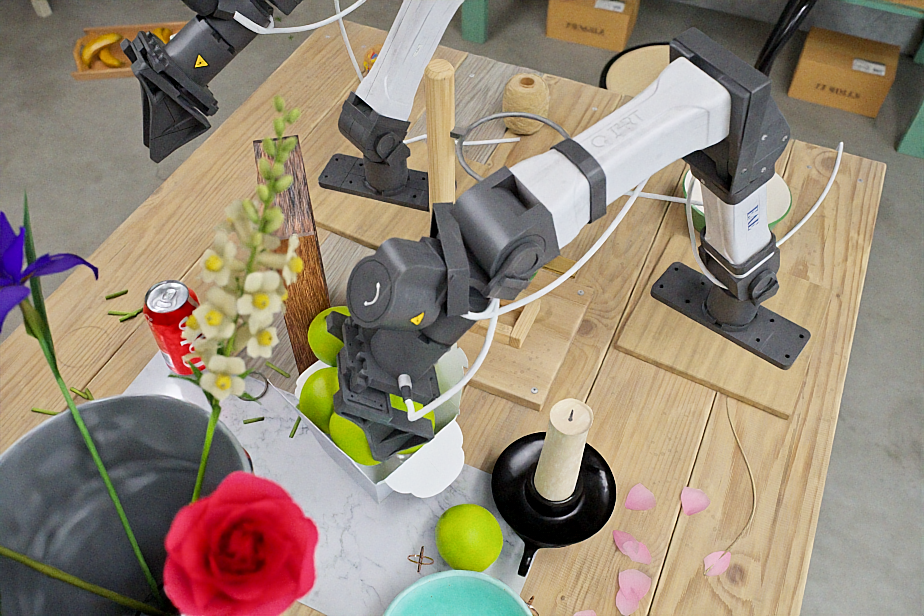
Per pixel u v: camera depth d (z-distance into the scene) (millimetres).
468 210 660
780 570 873
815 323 1065
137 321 1081
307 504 916
